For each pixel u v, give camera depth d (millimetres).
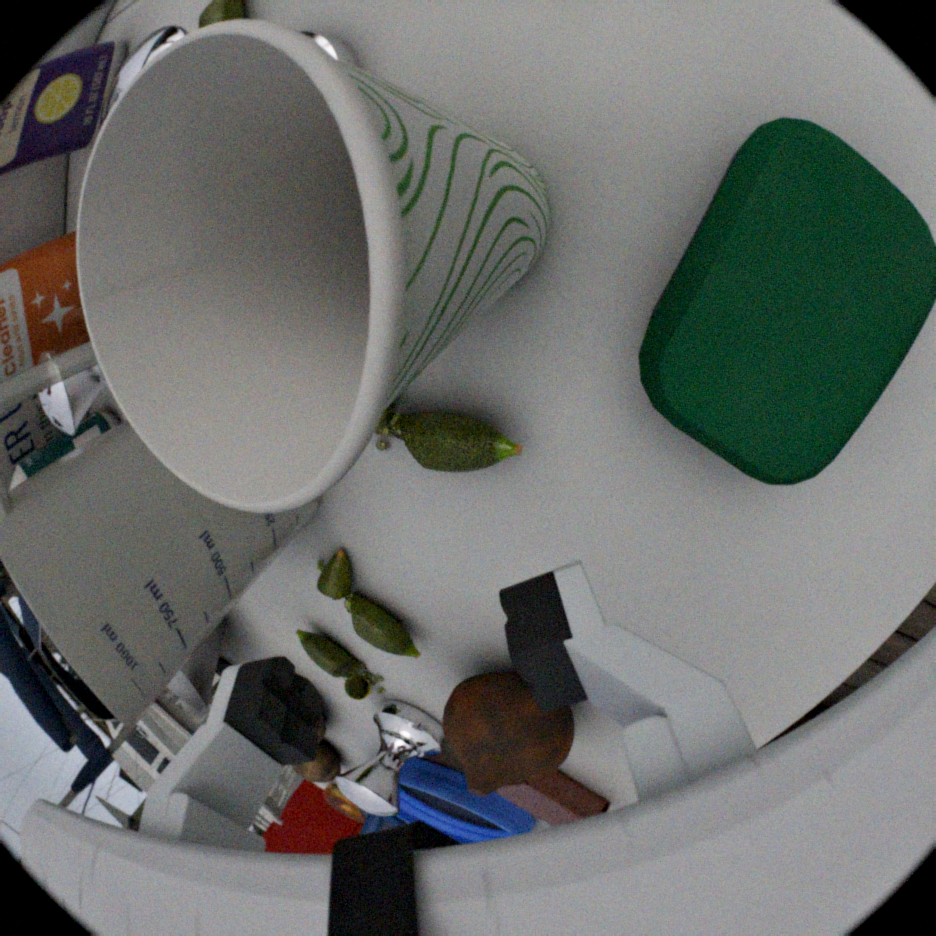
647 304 134
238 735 74
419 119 53
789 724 192
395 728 313
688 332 104
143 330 83
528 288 147
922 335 93
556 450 173
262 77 57
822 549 144
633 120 105
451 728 225
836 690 1187
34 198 187
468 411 179
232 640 425
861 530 133
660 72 92
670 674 52
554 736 212
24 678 2858
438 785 343
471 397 176
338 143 101
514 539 202
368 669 320
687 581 177
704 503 158
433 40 109
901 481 117
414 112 53
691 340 105
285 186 102
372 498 225
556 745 212
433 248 55
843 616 151
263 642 385
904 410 107
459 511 206
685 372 109
